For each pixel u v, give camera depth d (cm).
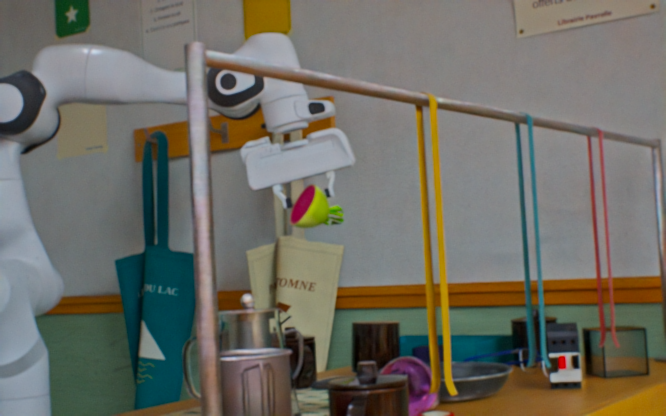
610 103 196.1
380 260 226.7
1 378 177.0
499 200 209.7
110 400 277.8
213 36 257.3
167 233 258.8
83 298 281.9
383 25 227.1
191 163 83.1
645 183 191.9
